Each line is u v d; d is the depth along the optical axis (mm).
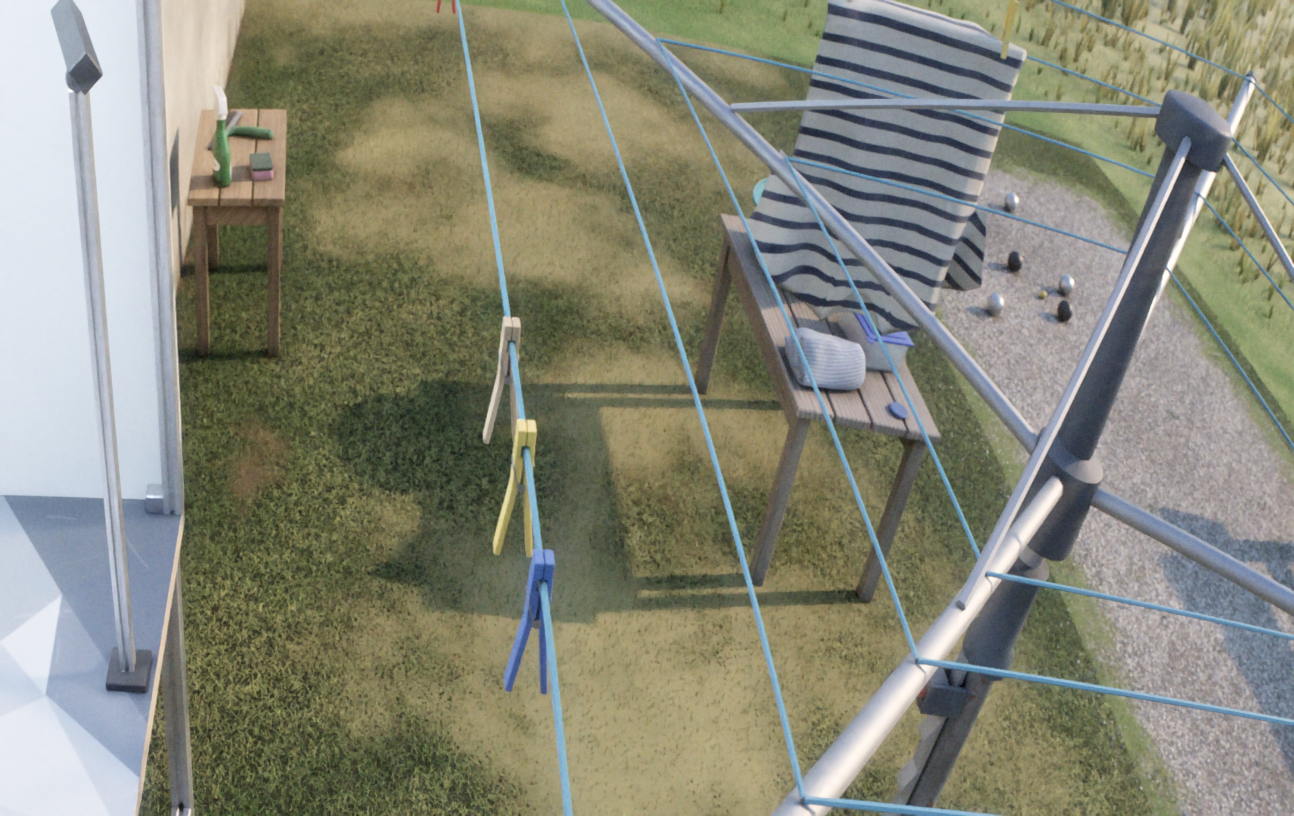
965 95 1379
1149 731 2594
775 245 1574
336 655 2706
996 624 1204
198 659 2702
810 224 1561
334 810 2455
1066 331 3799
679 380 3386
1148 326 3919
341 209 3960
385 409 3256
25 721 1536
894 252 1563
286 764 2525
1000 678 1236
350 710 2611
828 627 2779
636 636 2746
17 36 1326
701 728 2582
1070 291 3942
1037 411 3439
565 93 4678
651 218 4011
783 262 1586
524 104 4578
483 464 3117
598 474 3102
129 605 1508
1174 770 2517
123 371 1643
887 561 2937
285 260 3745
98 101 1379
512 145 4324
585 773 2507
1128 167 1247
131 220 1487
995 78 1346
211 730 2580
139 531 1748
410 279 3679
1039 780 2496
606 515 3004
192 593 2826
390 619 2773
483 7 5312
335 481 3068
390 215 3938
